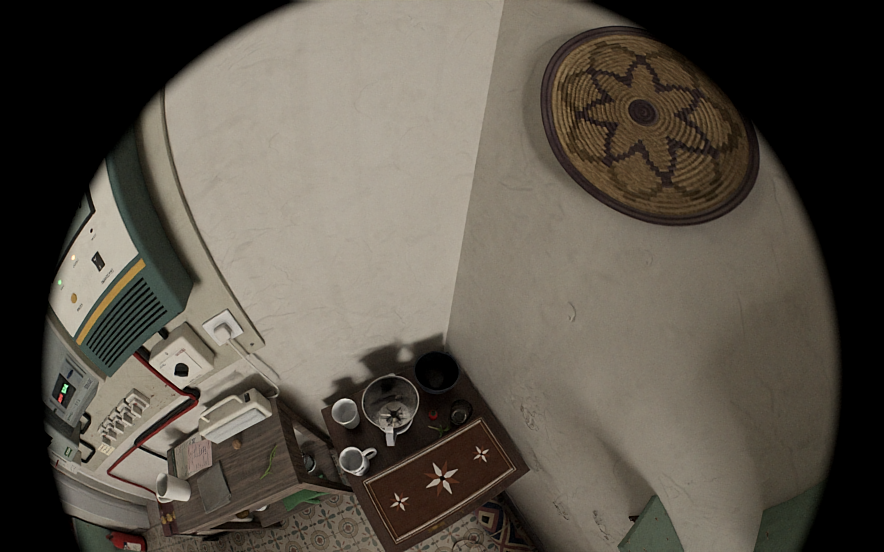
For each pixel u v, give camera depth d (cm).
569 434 61.4
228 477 51.9
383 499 69.8
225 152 16.6
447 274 76.8
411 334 93.8
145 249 12.7
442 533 116.9
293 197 32.9
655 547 30.3
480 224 57.0
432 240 61.8
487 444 82.5
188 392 43.7
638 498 42.9
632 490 44.5
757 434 13.7
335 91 18.5
